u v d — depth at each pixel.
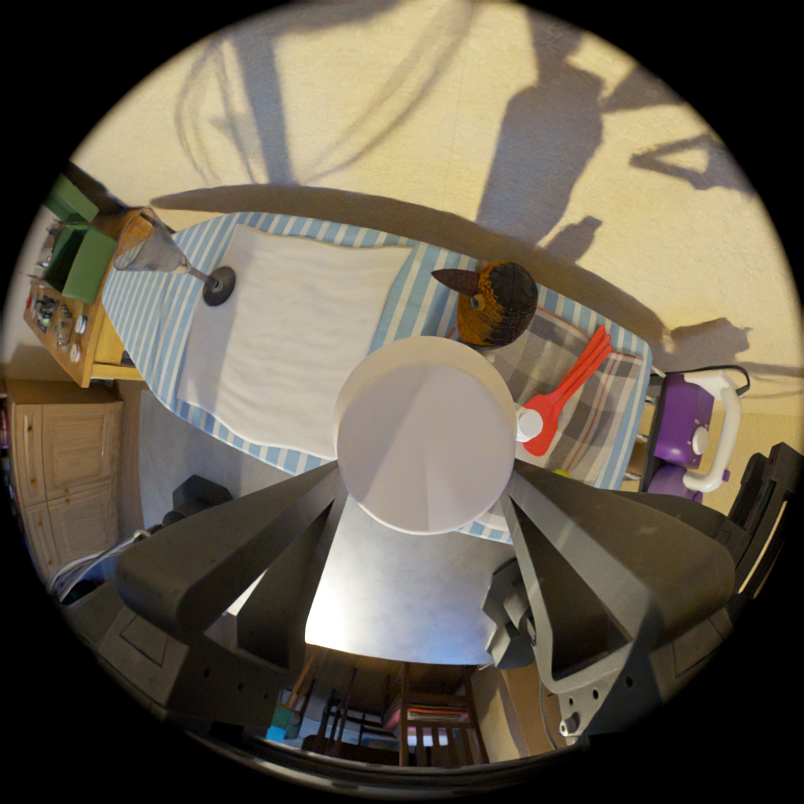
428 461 0.066
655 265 0.258
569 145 0.169
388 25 0.089
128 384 1.285
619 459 0.335
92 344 0.469
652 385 0.591
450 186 0.305
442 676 1.201
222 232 0.359
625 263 0.293
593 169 0.182
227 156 0.296
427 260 0.347
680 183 0.127
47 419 0.661
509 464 0.064
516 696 0.781
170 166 0.304
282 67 0.136
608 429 0.335
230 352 0.354
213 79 0.132
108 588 0.143
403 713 0.714
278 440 0.350
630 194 0.183
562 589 0.051
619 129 0.120
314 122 0.227
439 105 0.178
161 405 0.438
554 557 0.059
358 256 0.348
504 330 0.218
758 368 0.247
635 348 0.335
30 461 0.530
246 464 0.430
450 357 0.098
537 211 0.289
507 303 0.194
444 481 0.065
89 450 1.000
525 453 0.340
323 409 0.348
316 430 0.348
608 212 0.227
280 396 0.351
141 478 0.440
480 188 0.290
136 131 0.179
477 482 0.065
